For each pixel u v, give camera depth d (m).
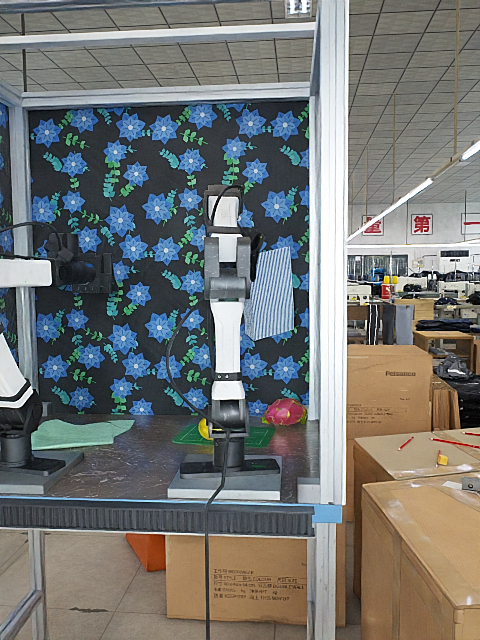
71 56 7.531
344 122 0.974
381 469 1.847
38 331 1.710
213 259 1.101
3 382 1.129
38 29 6.693
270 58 7.665
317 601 1.057
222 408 1.143
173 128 1.626
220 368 1.135
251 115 1.605
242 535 1.059
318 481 1.046
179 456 1.310
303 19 6.492
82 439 1.431
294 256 1.627
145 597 2.073
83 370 1.708
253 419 1.637
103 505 1.042
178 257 1.656
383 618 1.432
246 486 1.074
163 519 1.027
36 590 1.740
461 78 8.512
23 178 1.635
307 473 1.192
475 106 9.960
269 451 1.341
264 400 1.669
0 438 1.171
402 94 9.260
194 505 1.039
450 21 6.570
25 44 1.282
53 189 1.671
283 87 1.553
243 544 1.898
